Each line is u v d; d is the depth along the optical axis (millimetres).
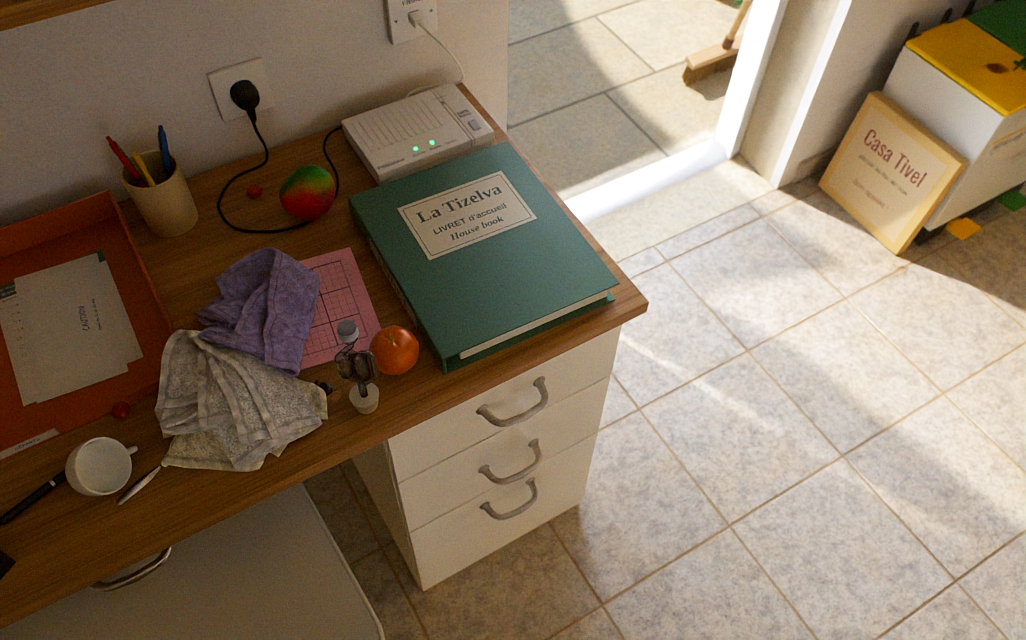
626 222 2207
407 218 1124
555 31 2708
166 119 1142
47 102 1037
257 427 917
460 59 1342
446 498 1304
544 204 1146
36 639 1093
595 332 1078
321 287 1094
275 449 949
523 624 1578
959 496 1756
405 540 1432
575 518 1707
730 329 2005
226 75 1128
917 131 1982
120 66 1052
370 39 1222
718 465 1787
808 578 1644
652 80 2568
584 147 2379
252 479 932
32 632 1098
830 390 1907
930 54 1914
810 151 2238
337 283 1098
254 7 1089
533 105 2484
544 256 1090
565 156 2355
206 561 1175
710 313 2032
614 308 1088
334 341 1043
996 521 1725
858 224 2223
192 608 1140
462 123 1245
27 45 974
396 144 1214
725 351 1966
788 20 1997
